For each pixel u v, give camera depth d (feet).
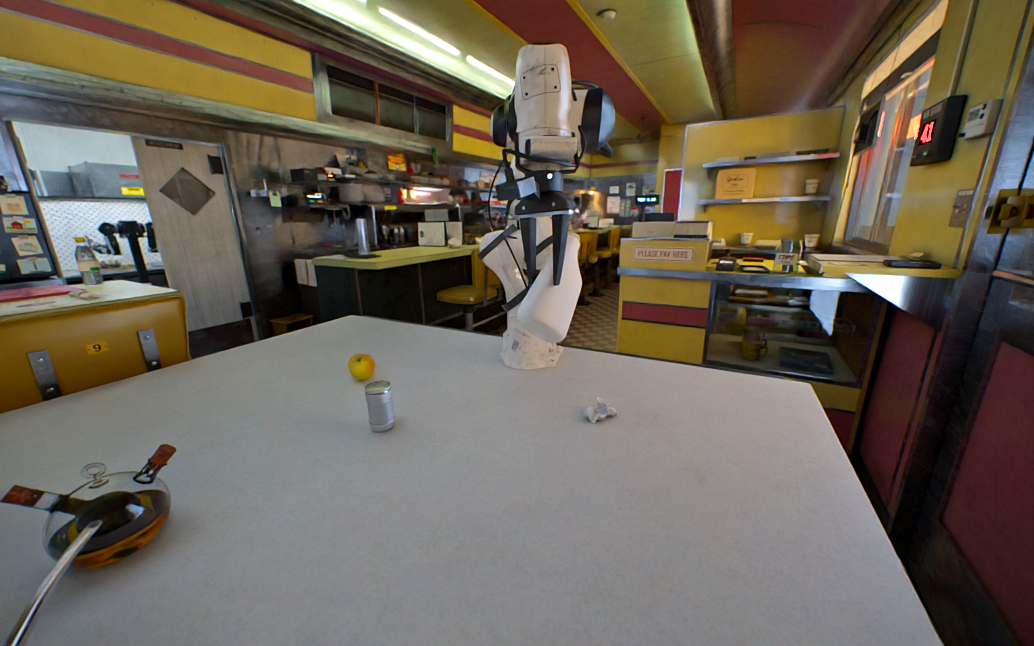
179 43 8.858
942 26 4.790
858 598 1.398
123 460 2.310
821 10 8.901
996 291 3.403
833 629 1.297
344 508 1.888
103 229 11.085
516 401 2.934
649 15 10.927
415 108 15.125
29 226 7.120
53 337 3.226
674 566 1.540
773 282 5.707
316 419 2.735
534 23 11.285
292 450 2.373
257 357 4.004
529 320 1.938
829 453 2.228
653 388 3.099
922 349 4.250
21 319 3.081
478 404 2.900
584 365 3.600
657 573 1.512
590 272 21.965
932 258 4.292
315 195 12.346
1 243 6.872
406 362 3.774
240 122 10.467
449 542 1.677
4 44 6.858
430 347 4.192
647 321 6.847
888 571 1.499
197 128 10.521
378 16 10.619
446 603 1.413
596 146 2.150
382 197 14.449
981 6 3.973
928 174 4.647
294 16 9.096
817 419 2.590
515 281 3.373
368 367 3.314
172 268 10.534
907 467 4.153
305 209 12.323
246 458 2.303
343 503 1.921
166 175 10.203
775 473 2.069
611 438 2.424
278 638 1.307
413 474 2.126
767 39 11.145
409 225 16.752
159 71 8.660
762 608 1.370
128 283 5.779
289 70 10.985
